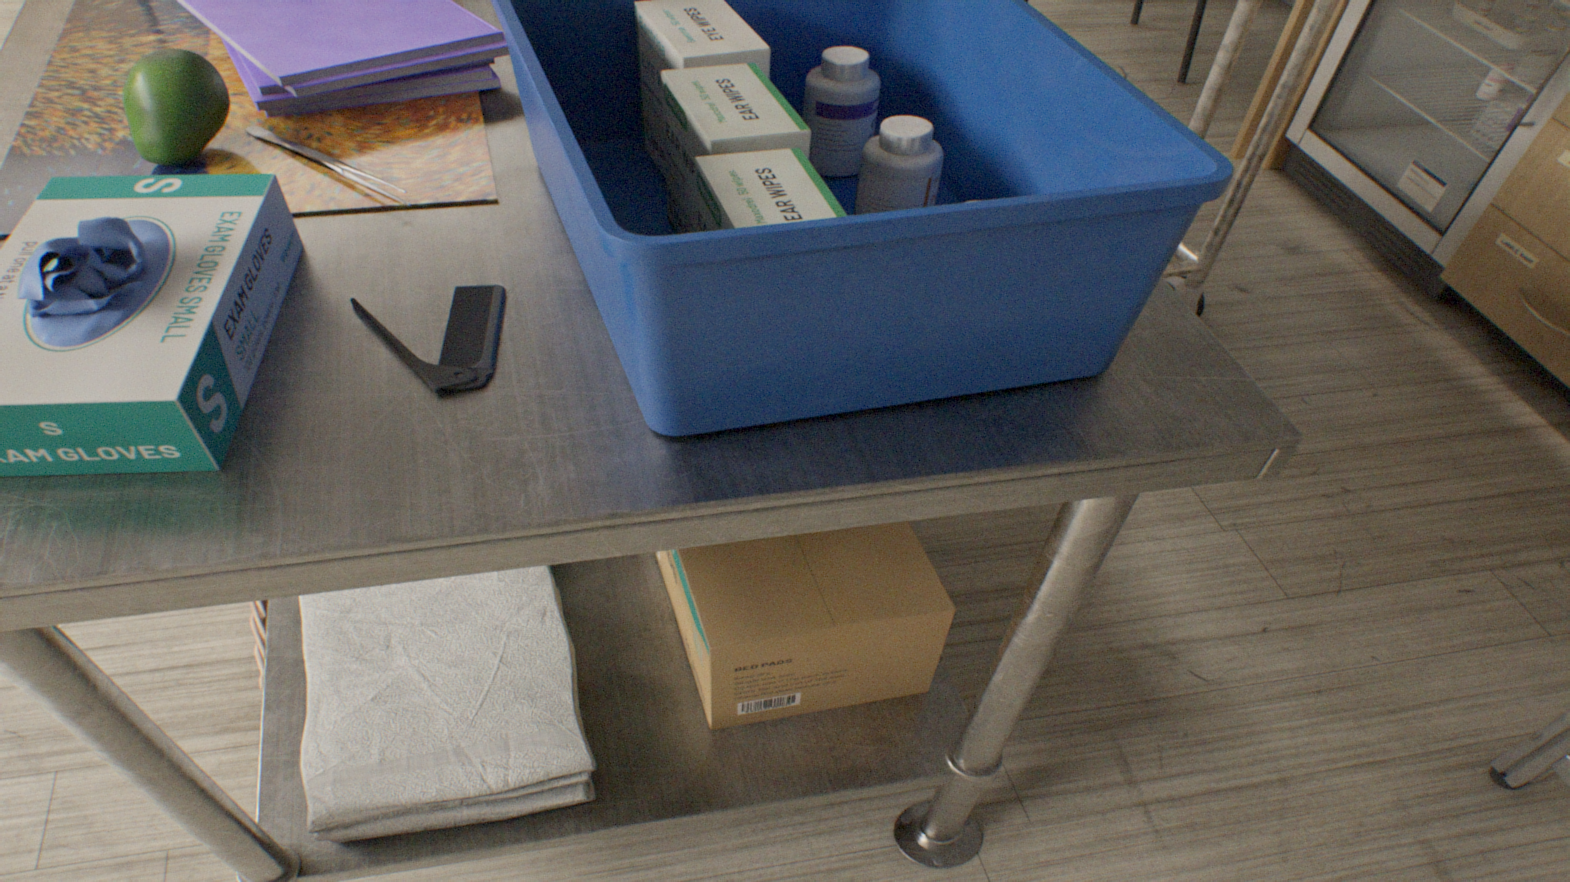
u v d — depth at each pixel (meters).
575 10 0.775
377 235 0.765
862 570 1.094
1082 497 0.657
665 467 0.611
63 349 0.574
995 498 0.640
